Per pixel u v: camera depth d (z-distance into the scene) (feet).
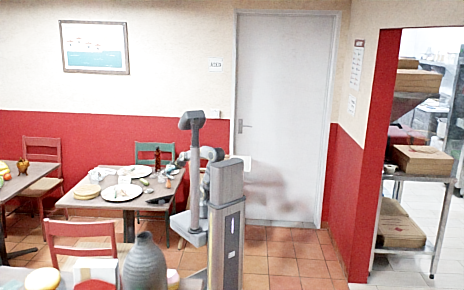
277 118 11.581
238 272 7.329
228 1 10.421
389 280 9.636
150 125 11.500
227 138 11.470
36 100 11.495
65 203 7.986
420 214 13.333
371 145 8.520
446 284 9.505
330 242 11.330
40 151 11.933
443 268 10.182
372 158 8.599
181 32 10.712
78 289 3.487
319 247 11.041
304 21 10.790
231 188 6.751
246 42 11.030
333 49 10.730
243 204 6.997
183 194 12.055
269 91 11.372
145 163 11.496
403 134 10.264
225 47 10.750
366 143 8.514
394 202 11.648
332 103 11.004
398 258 10.618
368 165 8.648
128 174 9.613
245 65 11.207
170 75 11.054
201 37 10.716
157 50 10.885
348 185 9.712
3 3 10.782
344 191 10.087
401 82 8.456
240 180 6.867
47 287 3.550
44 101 11.489
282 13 10.463
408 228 10.070
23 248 10.549
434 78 8.407
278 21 10.828
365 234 9.112
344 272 9.816
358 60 9.253
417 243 9.615
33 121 11.680
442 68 20.681
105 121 11.547
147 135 11.591
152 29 10.738
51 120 11.638
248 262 10.199
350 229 9.393
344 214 10.010
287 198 12.275
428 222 12.760
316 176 12.015
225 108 11.223
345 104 10.351
